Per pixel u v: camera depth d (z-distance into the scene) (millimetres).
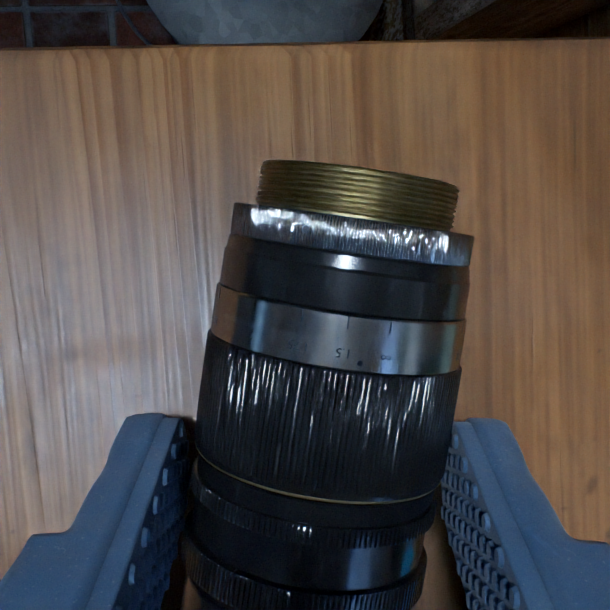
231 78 162
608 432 191
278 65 164
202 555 136
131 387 165
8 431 161
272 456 125
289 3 743
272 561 128
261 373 126
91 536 106
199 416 140
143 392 166
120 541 106
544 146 178
